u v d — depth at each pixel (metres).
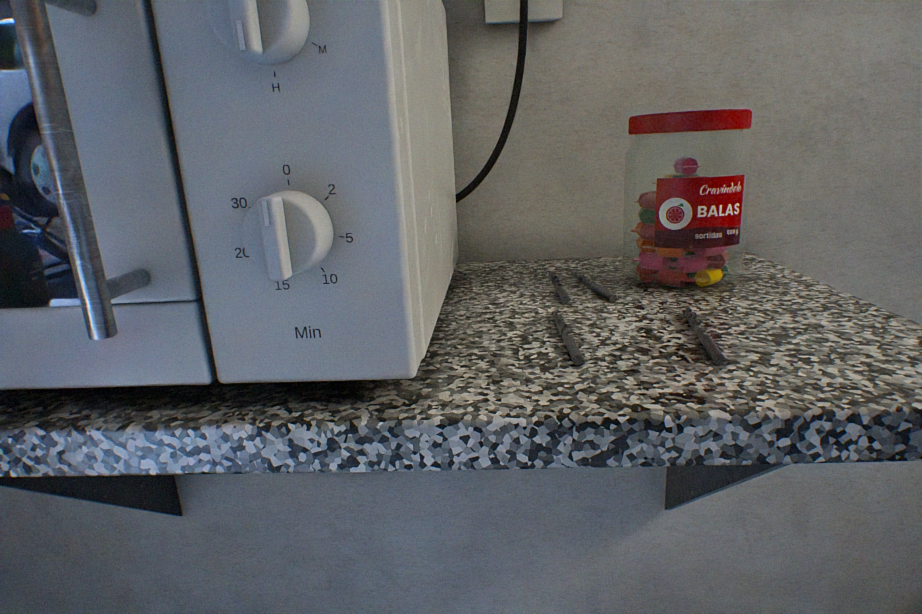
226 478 0.801
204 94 0.274
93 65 0.273
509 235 0.689
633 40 0.624
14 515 0.836
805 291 0.496
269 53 0.249
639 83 0.636
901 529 0.773
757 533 0.785
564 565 0.814
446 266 0.495
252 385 0.353
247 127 0.278
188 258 0.299
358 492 0.797
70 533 0.840
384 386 0.341
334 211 0.287
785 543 0.787
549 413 0.297
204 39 0.268
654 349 0.379
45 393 0.357
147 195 0.289
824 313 0.435
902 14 0.604
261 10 0.243
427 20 0.412
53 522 0.836
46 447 0.311
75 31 0.269
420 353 0.328
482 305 0.504
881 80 0.623
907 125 0.634
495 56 0.635
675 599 0.821
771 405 0.293
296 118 0.275
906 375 0.319
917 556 0.783
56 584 0.868
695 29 0.618
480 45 0.633
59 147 0.242
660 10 0.615
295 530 0.819
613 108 0.644
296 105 0.274
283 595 0.852
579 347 0.390
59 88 0.239
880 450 0.288
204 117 0.277
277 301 0.301
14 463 0.314
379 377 0.311
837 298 0.471
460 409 0.307
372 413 0.307
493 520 0.799
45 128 0.239
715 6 0.611
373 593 0.843
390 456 0.302
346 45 0.265
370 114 0.273
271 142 0.279
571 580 0.820
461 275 0.626
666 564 0.806
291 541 0.825
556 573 0.818
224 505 0.814
